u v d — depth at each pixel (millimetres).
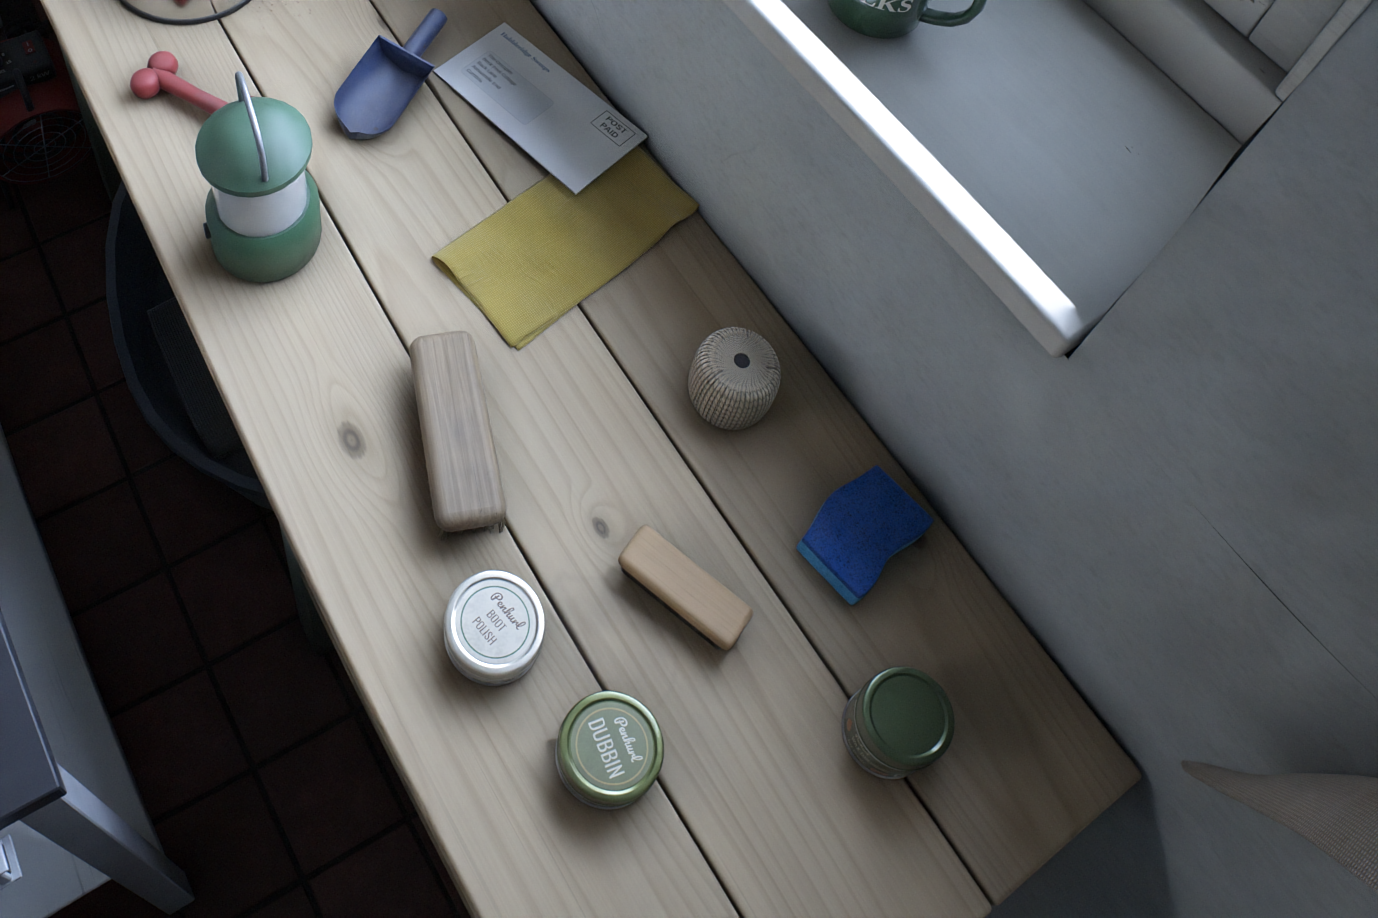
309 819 1577
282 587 1776
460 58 1376
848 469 1086
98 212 2178
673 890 868
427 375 1079
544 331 1164
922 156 934
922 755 881
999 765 927
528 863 878
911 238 969
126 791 1396
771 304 1192
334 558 1023
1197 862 922
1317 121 623
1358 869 637
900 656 982
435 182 1270
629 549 1005
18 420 1924
